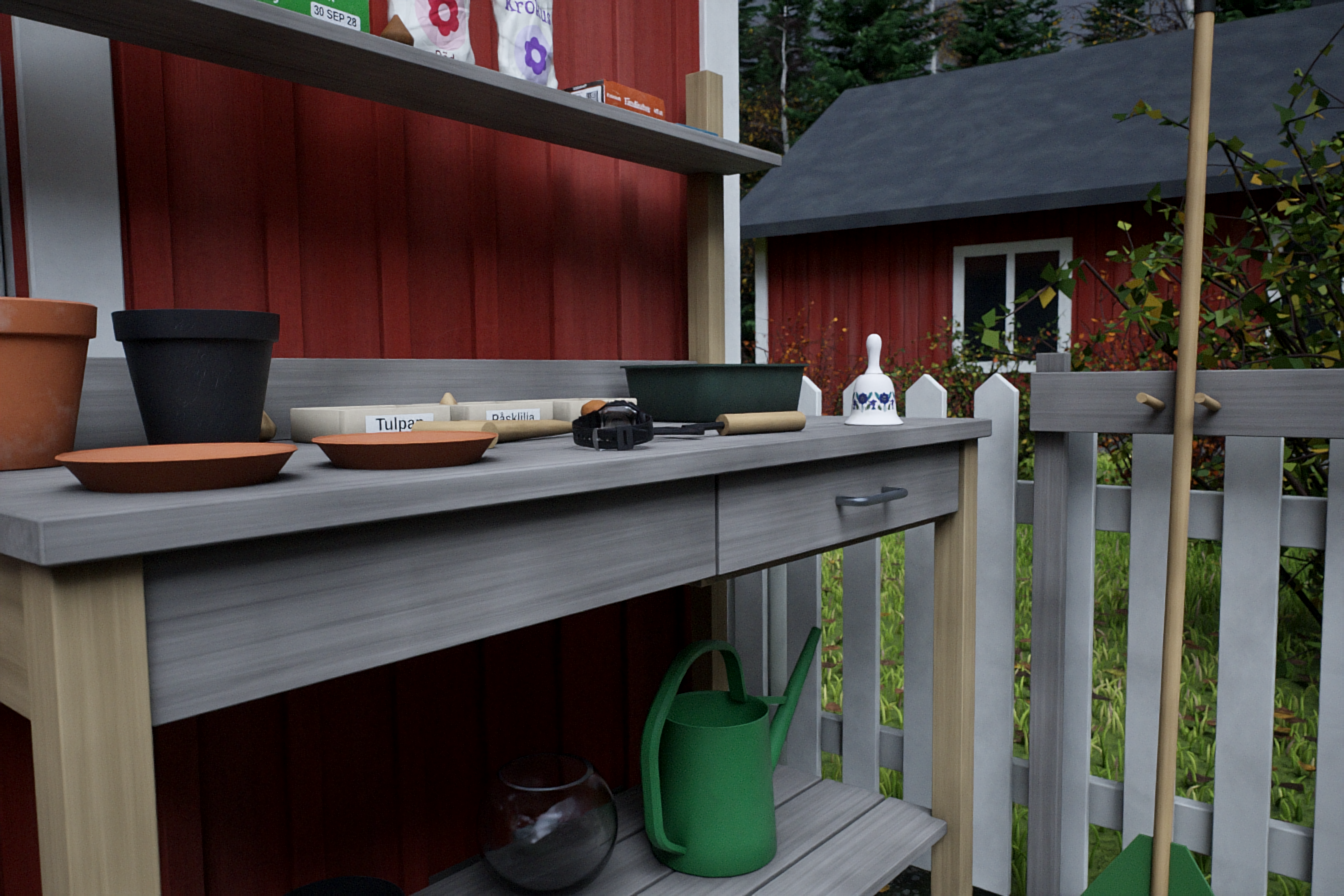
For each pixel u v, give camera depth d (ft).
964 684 5.030
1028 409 27.946
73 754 1.843
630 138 4.999
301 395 4.000
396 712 4.666
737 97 6.492
